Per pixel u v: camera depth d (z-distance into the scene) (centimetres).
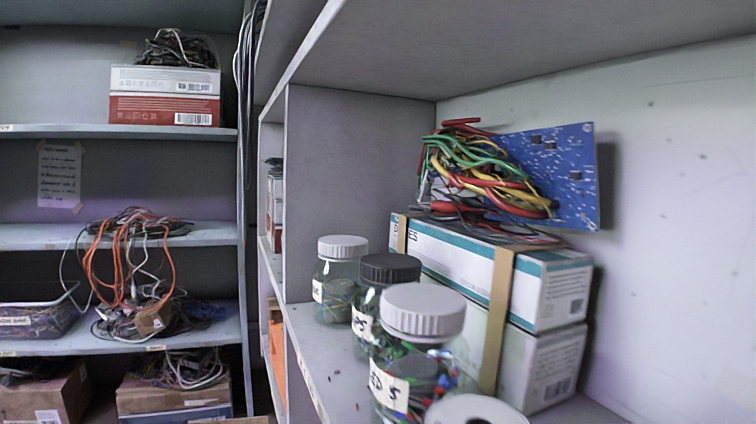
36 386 79.4
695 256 19.5
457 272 31.7
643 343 22.6
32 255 96.2
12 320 74.9
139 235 83.6
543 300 22.9
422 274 37.4
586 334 27.2
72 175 98.9
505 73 31.8
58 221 98.8
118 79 78.1
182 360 99.0
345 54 29.0
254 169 123.8
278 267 59.3
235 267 125.1
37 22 85.2
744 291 16.6
